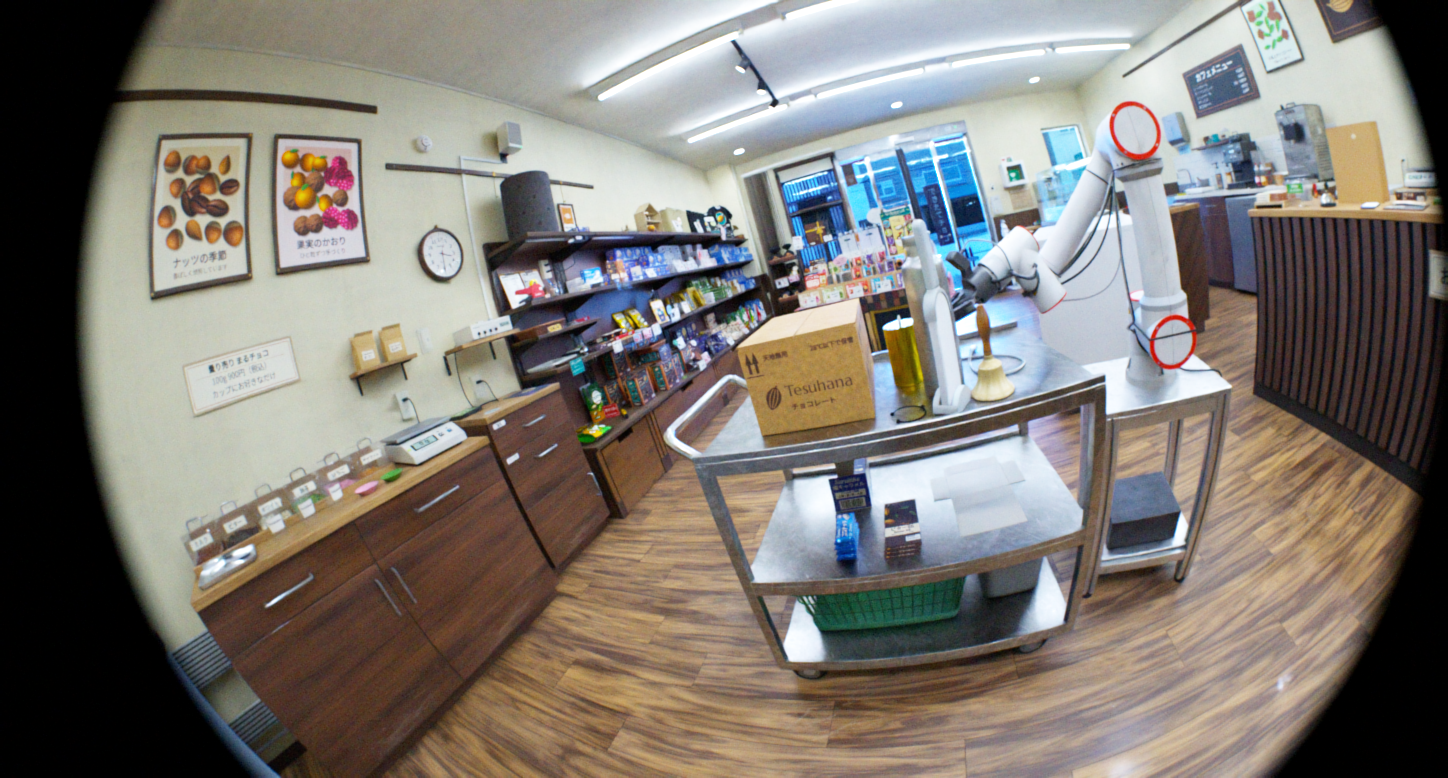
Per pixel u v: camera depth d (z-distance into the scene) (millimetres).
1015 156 4931
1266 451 676
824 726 669
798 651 816
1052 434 1623
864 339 847
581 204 2923
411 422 1336
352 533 660
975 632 697
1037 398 542
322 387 945
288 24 554
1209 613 411
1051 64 3496
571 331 2536
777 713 740
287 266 832
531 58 1864
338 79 992
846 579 684
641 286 3522
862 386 703
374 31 972
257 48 497
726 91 3289
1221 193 1867
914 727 593
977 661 720
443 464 1066
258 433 621
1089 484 541
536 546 1337
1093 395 515
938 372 616
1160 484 736
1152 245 545
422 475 971
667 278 3631
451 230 1743
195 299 415
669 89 2945
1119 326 1433
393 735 402
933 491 897
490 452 1286
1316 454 447
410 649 652
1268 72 1041
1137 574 695
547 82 2196
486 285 1944
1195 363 640
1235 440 848
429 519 943
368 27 924
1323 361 503
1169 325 538
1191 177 2604
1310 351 576
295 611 369
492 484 1257
